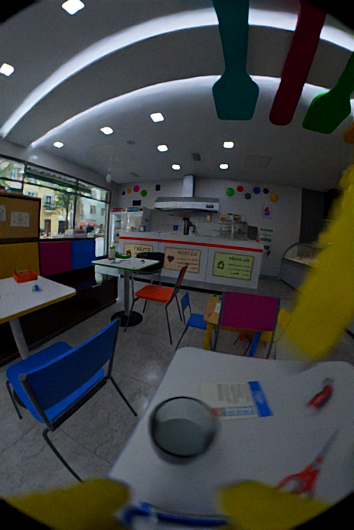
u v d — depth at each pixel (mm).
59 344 693
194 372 338
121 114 1984
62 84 1058
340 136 1351
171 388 287
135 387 925
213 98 1558
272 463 105
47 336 1179
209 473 111
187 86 1391
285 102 1172
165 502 66
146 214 5265
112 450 459
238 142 2581
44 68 767
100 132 2454
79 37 522
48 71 840
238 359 382
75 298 1512
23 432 359
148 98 1645
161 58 920
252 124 1949
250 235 4718
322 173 2692
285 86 940
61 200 17382
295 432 147
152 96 1605
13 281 731
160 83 1305
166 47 773
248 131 2163
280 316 1223
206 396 265
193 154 3363
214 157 3391
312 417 164
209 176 4680
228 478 98
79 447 422
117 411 711
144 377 1030
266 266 4687
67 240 1803
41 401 235
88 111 1791
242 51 682
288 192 4132
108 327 435
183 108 1848
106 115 1966
